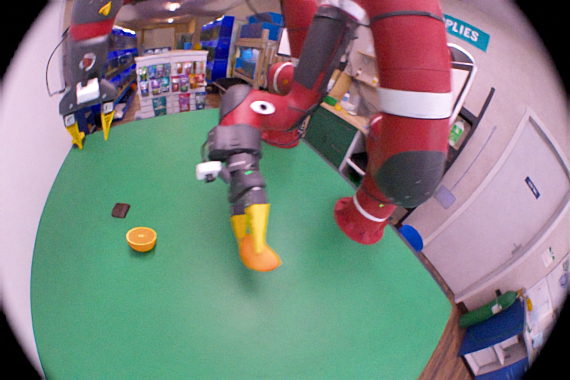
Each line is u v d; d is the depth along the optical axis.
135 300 0.264
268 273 0.402
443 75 0.111
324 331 0.321
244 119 0.304
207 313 0.302
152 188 0.491
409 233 1.504
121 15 1.974
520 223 0.613
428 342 0.291
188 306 0.300
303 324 0.328
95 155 0.517
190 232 0.427
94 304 0.206
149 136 0.687
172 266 0.351
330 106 1.720
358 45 1.589
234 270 0.388
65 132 0.427
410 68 0.125
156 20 4.118
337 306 0.370
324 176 0.736
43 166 0.267
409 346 0.290
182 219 0.447
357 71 1.659
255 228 0.250
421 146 0.170
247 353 0.262
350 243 0.516
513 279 0.584
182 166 0.594
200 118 0.896
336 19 0.211
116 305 0.235
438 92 0.124
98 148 0.551
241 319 0.312
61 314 0.128
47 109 0.238
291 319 0.333
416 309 0.375
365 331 0.327
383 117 0.201
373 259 0.488
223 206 0.513
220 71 3.671
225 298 0.336
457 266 1.302
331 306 0.368
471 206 1.135
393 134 0.193
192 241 0.411
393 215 1.933
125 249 0.334
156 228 0.404
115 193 0.433
